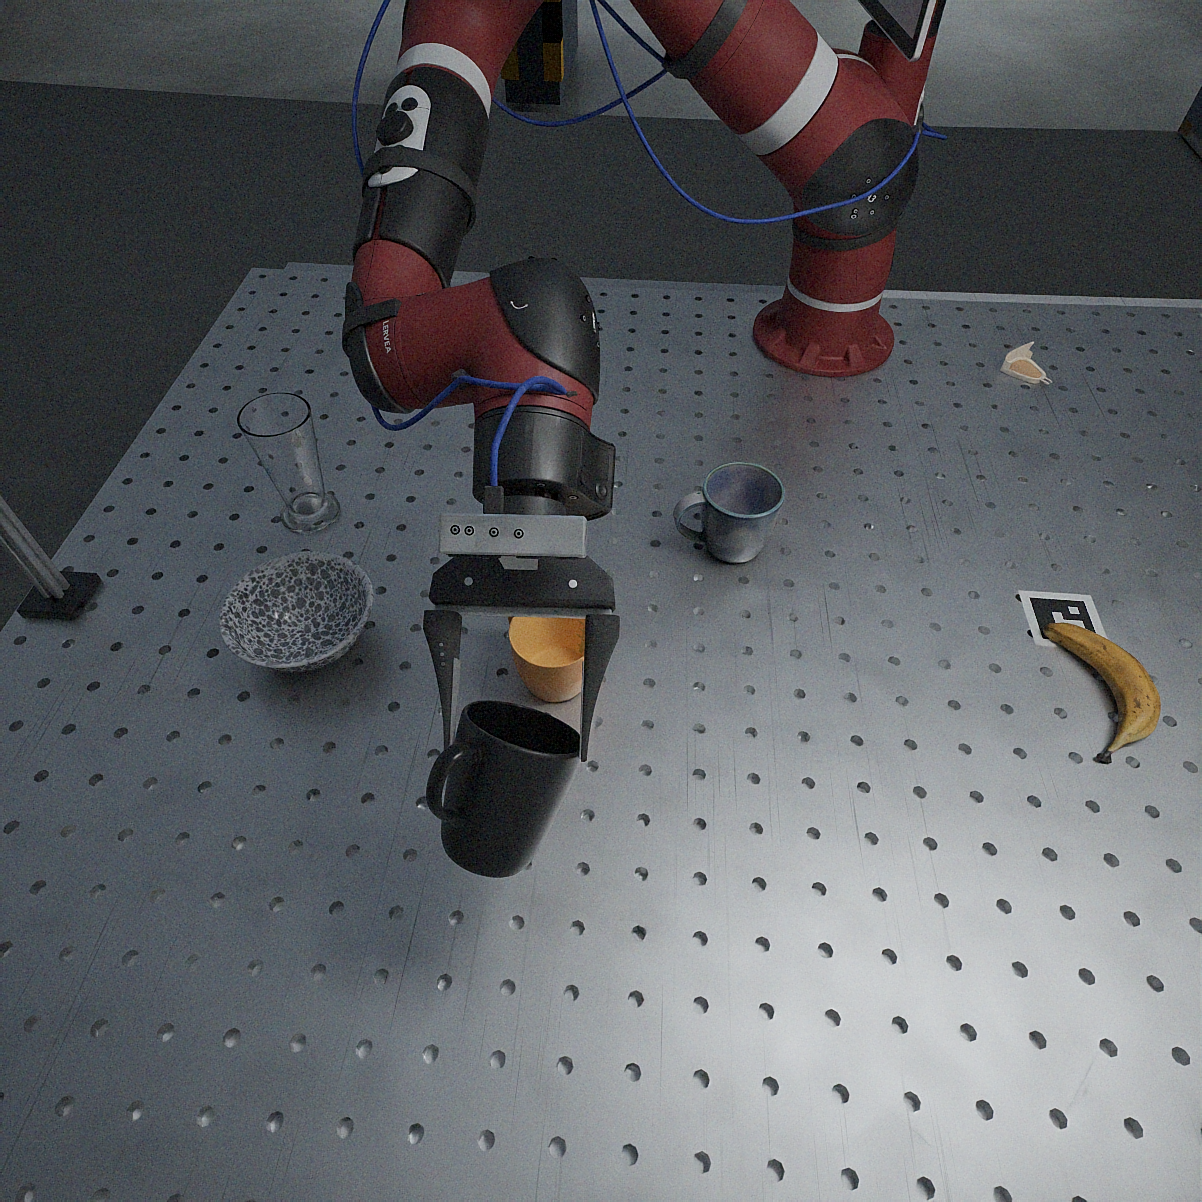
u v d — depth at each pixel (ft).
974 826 2.434
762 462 3.479
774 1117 1.965
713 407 3.722
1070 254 9.940
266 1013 2.105
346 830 2.416
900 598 2.997
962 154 11.753
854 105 2.594
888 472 3.440
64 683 2.746
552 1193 1.871
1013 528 3.230
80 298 9.221
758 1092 1.997
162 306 9.140
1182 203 10.745
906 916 2.265
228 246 10.008
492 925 2.242
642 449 3.532
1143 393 3.803
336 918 2.254
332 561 2.860
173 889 2.306
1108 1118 1.975
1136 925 2.276
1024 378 3.840
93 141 11.849
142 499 3.315
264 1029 2.081
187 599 2.980
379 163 2.181
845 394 3.785
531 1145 1.927
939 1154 1.924
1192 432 3.607
